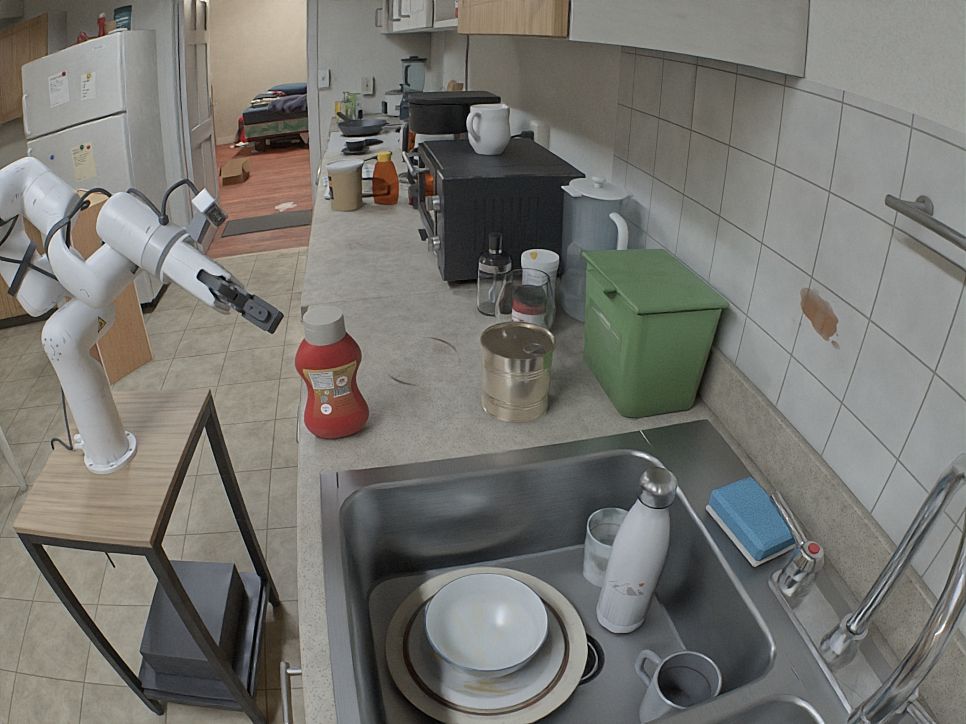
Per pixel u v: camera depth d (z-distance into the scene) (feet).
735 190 2.499
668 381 2.729
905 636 1.534
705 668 1.972
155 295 10.178
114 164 8.369
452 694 2.074
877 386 1.781
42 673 3.727
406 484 2.394
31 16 7.621
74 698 3.636
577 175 3.760
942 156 1.320
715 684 1.890
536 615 2.302
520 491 2.565
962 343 1.370
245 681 3.848
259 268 11.886
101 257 2.194
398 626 2.351
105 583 4.901
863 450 1.868
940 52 1.207
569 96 4.353
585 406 2.899
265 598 4.653
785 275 2.246
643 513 2.081
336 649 1.693
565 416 2.826
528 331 2.818
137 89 8.523
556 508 2.682
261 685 4.295
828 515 2.019
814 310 2.089
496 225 3.813
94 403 2.836
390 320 3.591
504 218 3.801
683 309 2.500
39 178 2.115
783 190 2.164
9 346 8.942
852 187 1.768
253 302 2.259
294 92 24.374
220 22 22.441
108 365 7.889
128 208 2.133
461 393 2.962
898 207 1.389
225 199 16.732
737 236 2.546
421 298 3.857
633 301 2.507
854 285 1.848
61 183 2.205
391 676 2.200
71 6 7.969
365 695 1.628
